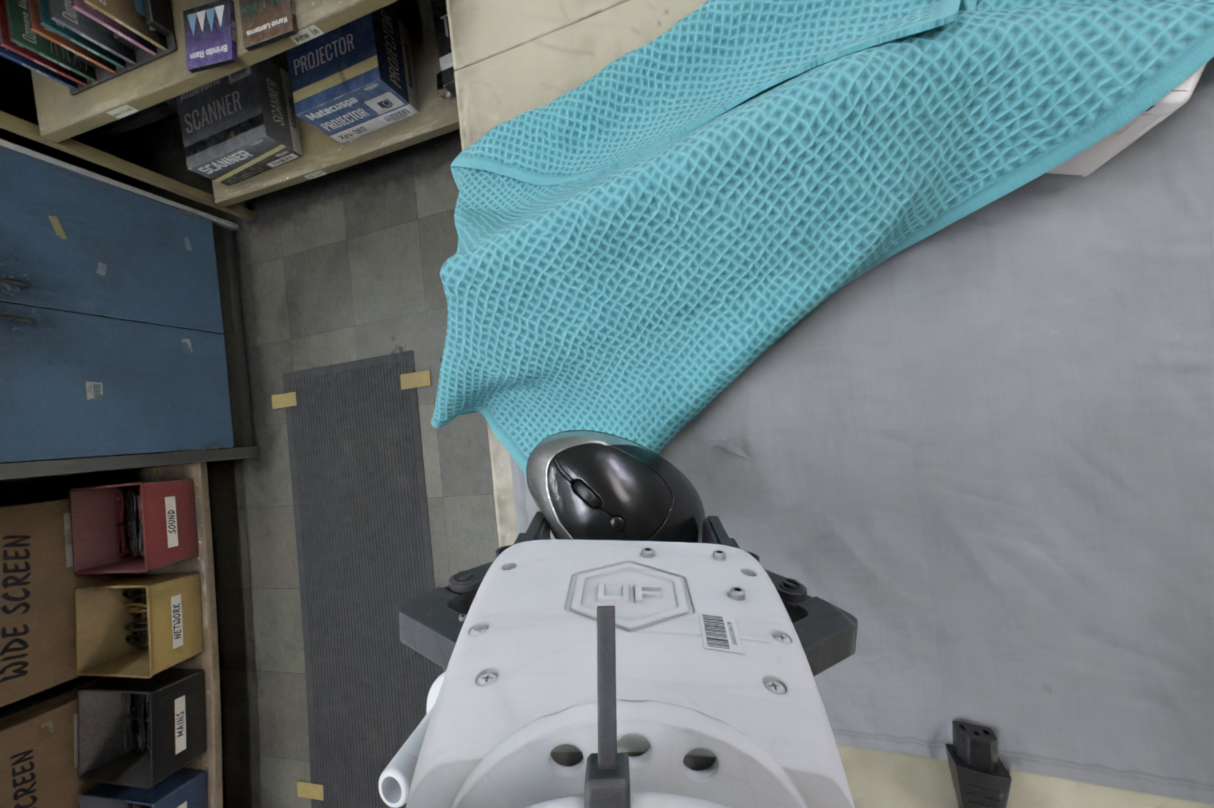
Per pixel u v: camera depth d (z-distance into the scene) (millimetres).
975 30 223
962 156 252
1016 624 289
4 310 1280
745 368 311
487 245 286
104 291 1451
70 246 1401
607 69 347
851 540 317
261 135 1435
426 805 93
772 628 132
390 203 1589
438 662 161
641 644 120
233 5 1085
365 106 1343
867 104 228
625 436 349
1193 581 266
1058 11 222
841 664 320
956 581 298
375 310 1615
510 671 112
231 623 1851
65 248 1392
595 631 125
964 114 239
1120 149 251
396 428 1588
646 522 222
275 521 1775
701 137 245
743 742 87
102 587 1610
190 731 1625
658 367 322
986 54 225
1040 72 225
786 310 283
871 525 313
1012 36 222
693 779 86
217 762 1660
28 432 1291
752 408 336
